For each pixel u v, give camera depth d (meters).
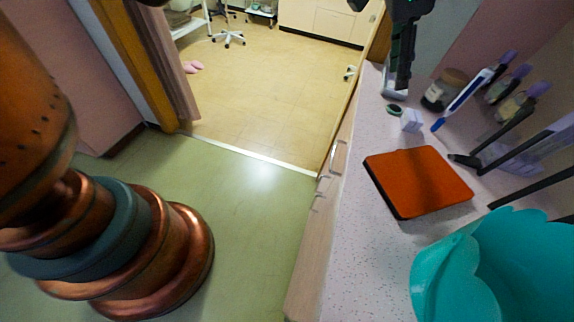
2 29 0.236
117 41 0.925
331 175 0.674
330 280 0.255
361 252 0.281
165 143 1.411
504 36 0.504
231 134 1.535
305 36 2.872
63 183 0.438
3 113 0.227
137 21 1.011
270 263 1.024
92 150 1.142
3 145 0.230
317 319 0.233
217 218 1.133
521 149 0.325
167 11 2.160
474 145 0.458
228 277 0.964
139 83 1.116
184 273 0.785
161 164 1.304
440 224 0.322
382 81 0.555
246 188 1.270
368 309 0.240
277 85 2.011
